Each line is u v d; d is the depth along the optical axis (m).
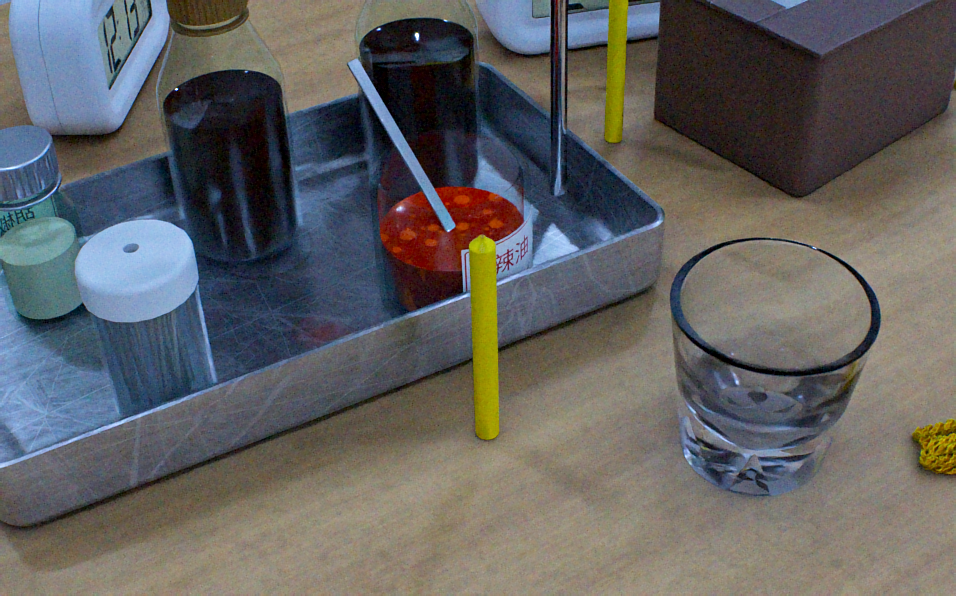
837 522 0.438
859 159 0.610
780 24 0.557
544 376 0.502
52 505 0.438
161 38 0.717
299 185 0.605
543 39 0.695
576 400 0.491
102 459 0.439
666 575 0.423
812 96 0.556
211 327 0.524
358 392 0.483
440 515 0.448
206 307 0.535
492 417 0.469
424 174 0.512
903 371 0.497
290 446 0.476
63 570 0.430
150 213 0.583
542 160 0.604
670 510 0.446
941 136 0.633
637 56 0.701
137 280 0.431
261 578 0.427
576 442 0.474
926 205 0.586
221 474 0.465
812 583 0.417
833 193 0.595
